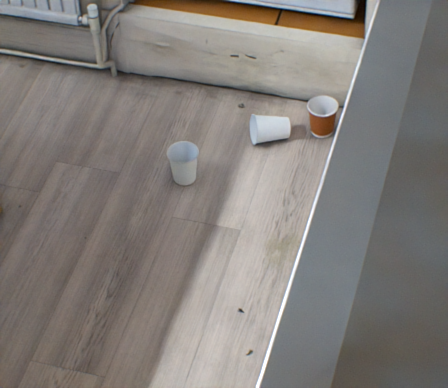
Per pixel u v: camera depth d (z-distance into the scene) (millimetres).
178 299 2749
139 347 2659
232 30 3103
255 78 3195
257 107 3193
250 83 3214
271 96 3221
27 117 3204
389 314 505
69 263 2839
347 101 600
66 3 3081
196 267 2813
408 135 580
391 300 510
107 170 3051
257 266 2808
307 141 3094
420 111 592
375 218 543
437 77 609
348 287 516
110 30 3222
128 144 3114
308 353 493
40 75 3322
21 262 2848
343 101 3161
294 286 518
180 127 3151
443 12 645
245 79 3209
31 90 3280
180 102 3220
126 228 2909
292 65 3125
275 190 2977
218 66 3208
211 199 2965
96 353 2653
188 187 2997
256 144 3094
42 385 2599
